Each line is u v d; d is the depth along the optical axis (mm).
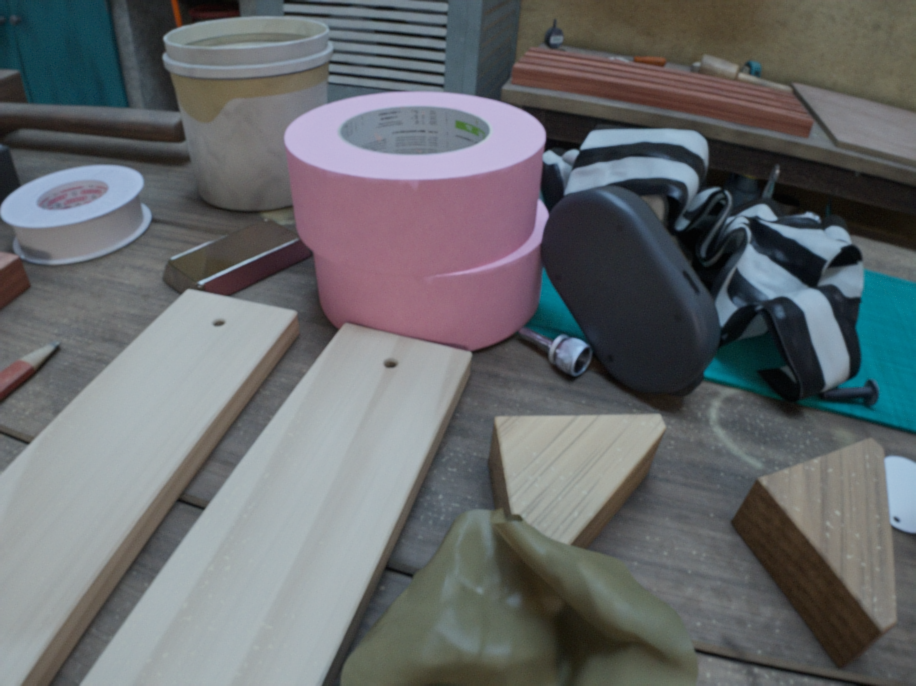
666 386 281
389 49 1488
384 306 296
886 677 185
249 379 277
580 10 1833
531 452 226
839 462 228
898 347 339
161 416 250
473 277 286
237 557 201
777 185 1971
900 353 334
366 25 1465
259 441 243
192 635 178
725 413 291
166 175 481
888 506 210
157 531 223
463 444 268
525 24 1908
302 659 175
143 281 356
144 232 404
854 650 182
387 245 271
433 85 2061
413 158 268
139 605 184
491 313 305
